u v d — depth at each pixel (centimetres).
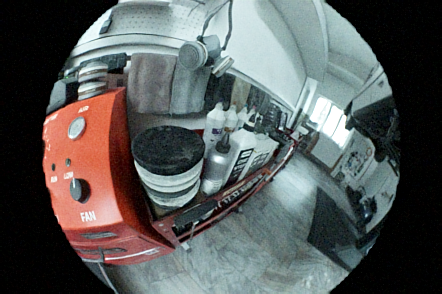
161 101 32.9
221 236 76.7
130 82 21.5
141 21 10.1
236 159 27.8
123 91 20.2
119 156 15.8
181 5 12.2
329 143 264.5
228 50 41.8
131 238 10.7
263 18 31.8
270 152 44.9
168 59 25.0
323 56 53.1
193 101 41.8
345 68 106.1
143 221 17.8
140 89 24.7
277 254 62.7
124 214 9.2
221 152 22.9
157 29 16.9
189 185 19.1
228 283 37.0
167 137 20.2
